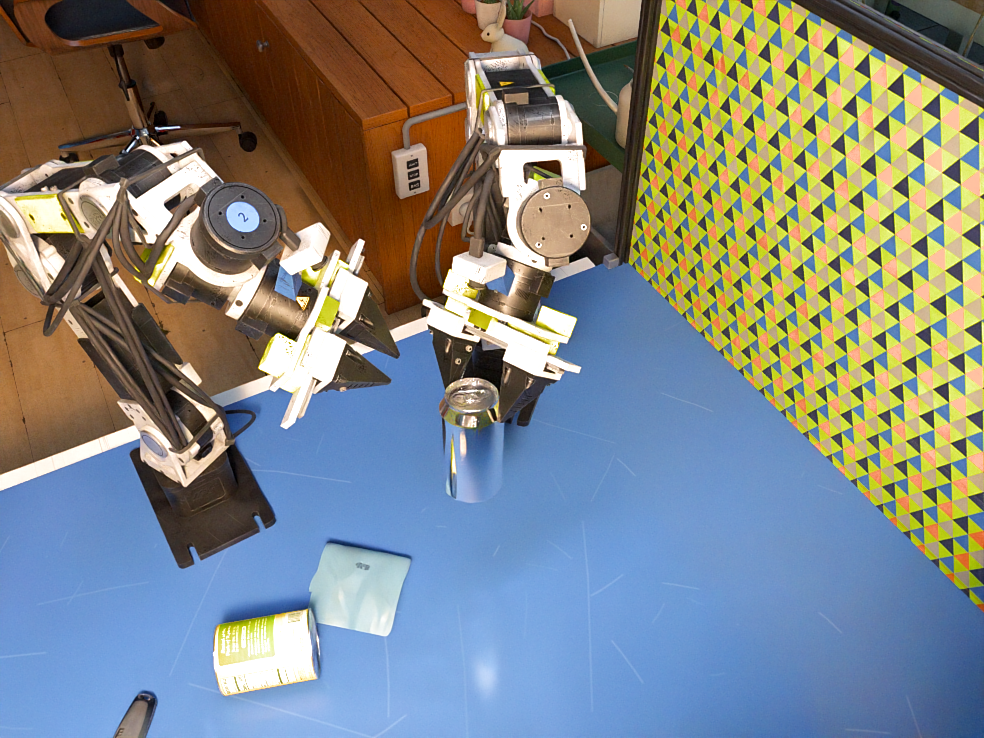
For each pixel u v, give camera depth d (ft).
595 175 7.442
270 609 3.430
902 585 3.466
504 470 3.875
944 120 2.763
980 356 2.966
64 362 7.596
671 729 3.094
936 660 3.254
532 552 3.590
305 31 7.490
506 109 2.675
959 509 3.303
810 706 3.143
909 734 3.071
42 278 2.952
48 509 3.763
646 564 3.545
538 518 3.702
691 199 4.102
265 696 3.194
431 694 3.191
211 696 3.196
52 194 2.546
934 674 3.217
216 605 3.445
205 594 3.478
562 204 2.477
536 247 2.491
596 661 3.269
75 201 2.498
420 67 7.039
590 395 4.169
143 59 11.283
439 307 2.977
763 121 3.488
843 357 3.569
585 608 3.417
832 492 3.773
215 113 10.357
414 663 3.273
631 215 4.583
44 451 6.930
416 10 7.785
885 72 2.894
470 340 2.967
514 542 3.623
